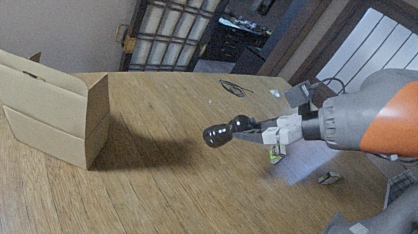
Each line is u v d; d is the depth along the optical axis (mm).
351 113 248
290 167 799
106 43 869
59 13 631
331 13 1473
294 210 622
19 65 265
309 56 1718
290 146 923
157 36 927
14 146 400
